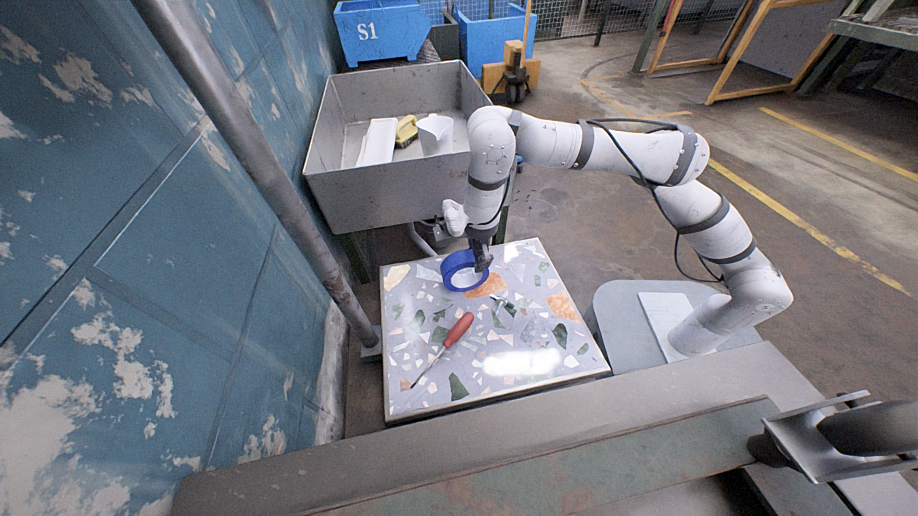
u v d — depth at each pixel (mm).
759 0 2717
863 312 1184
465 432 270
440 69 1179
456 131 1176
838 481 235
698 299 958
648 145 445
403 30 1299
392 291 761
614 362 837
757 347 309
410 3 1460
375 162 971
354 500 219
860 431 169
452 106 1296
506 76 2569
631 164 446
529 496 215
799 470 195
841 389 979
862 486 232
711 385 286
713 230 538
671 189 550
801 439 200
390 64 1363
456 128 1194
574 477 221
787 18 2550
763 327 1167
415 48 1357
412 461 257
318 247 445
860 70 2761
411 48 1354
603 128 437
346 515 213
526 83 2753
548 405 282
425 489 221
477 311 710
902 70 2424
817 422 206
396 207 782
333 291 521
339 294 532
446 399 582
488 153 419
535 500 214
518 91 2660
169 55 249
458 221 546
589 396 285
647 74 3072
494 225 567
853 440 171
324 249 459
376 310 852
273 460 263
